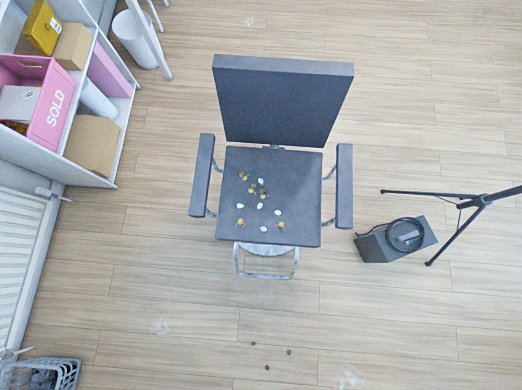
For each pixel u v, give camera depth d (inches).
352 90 72.65
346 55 75.55
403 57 75.36
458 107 71.29
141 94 72.40
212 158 40.42
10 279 49.96
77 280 60.20
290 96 34.37
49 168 52.97
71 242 62.35
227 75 32.13
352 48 76.15
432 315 58.28
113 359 56.17
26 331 57.55
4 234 48.56
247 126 41.09
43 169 54.02
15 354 52.40
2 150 44.76
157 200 64.89
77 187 65.75
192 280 60.18
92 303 58.97
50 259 61.38
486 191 65.39
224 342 56.97
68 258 61.43
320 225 43.98
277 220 44.10
